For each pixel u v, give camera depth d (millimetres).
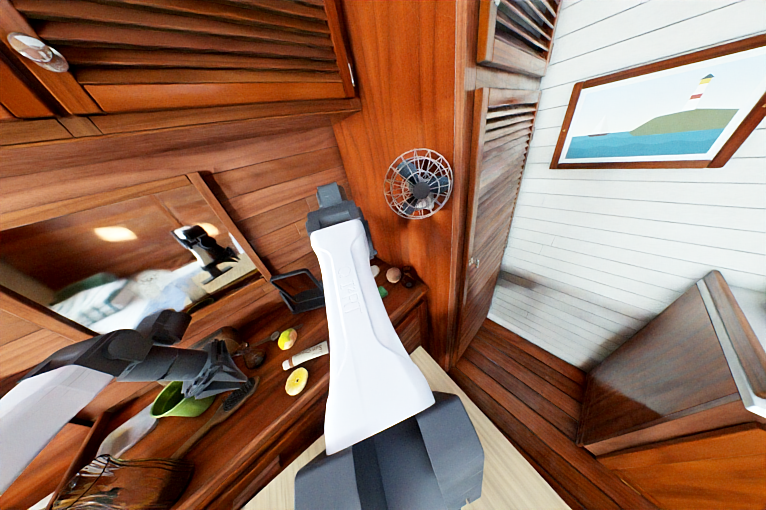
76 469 416
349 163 777
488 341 1277
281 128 541
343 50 449
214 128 371
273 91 385
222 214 572
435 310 826
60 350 226
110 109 259
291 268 812
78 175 386
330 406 91
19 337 393
